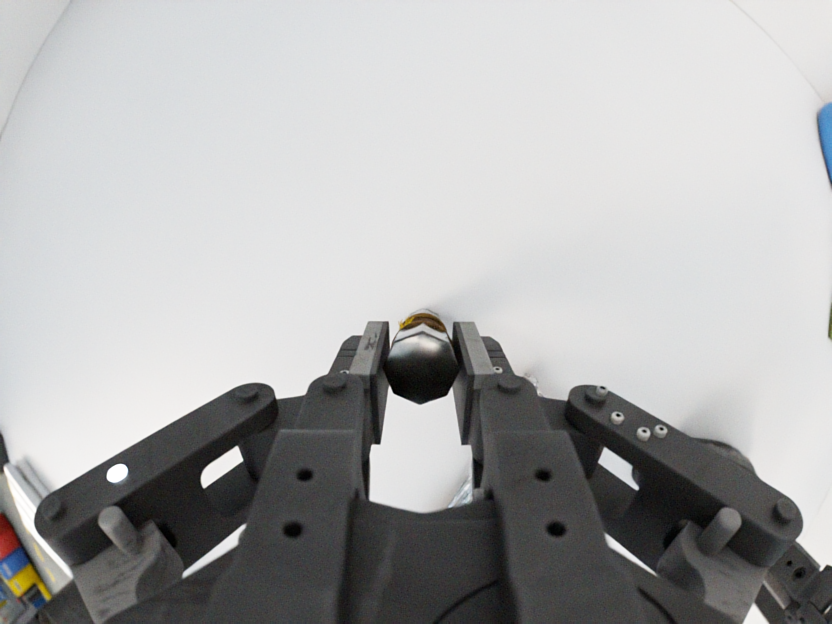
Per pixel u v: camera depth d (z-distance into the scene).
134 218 0.167
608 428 0.054
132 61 0.154
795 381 0.162
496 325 0.166
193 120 0.160
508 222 0.161
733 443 0.169
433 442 0.173
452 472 0.174
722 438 0.169
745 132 0.146
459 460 0.174
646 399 0.168
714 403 0.166
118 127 0.160
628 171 0.156
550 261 0.162
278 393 0.173
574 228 0.160
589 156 0.156
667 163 0.154
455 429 0.172
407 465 0.175
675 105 0.149
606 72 0.150
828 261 0.150
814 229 0.148
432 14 0.150
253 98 0.158
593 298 0.163
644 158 0.154
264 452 0.062
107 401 0.180
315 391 0.067
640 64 0.147
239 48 0.154
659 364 0.165
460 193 0.161
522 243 0.162
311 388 0.068
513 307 0.165
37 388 0.186
